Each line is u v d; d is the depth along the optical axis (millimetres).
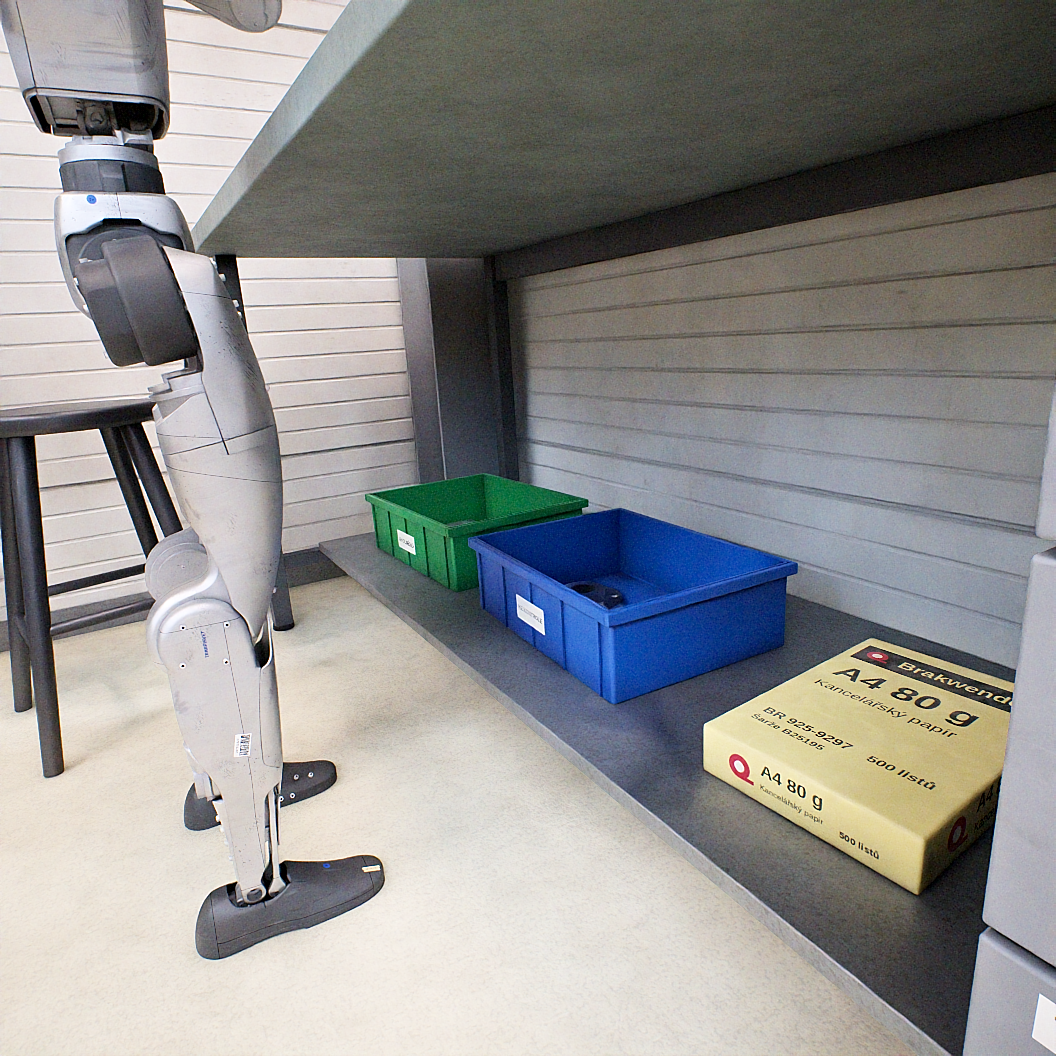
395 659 1416
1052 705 180
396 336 1906
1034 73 599
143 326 576
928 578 974
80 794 1033
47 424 1030
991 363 854
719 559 1029
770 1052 607
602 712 810
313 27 1657
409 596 1220
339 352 1835
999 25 493
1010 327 828
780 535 1184
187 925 782
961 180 781
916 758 606
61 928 788
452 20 437
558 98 594
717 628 877
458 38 464
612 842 871
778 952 704
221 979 712
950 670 750
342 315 1821
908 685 726
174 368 1645
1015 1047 205
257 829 735
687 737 750
